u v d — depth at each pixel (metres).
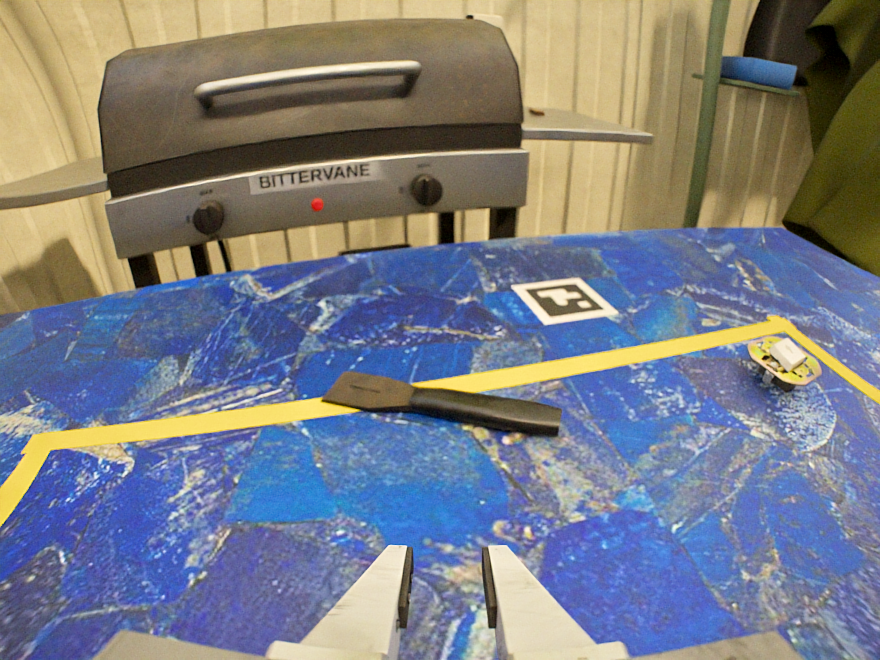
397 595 0.112
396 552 0.138
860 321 0.483
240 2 1.024
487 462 0.316
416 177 0.721
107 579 0.217
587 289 0.534
